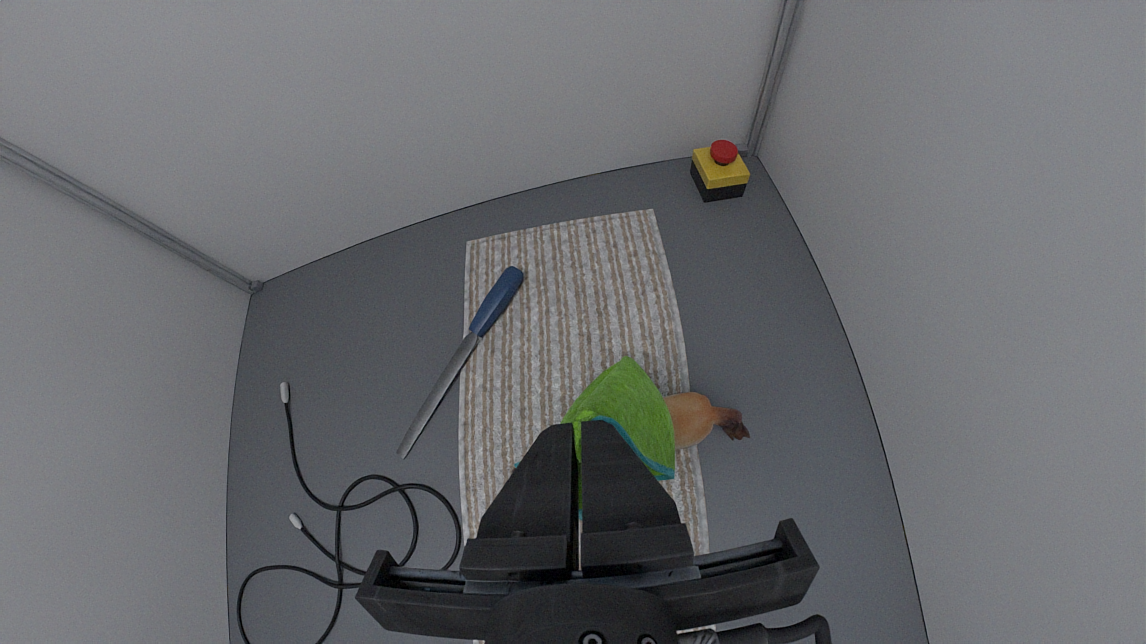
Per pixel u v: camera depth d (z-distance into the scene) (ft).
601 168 1.858
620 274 1.635
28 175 0.768
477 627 0.305
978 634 0.678
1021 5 0.390
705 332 1.500
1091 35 0.310
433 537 1.336
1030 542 0.558
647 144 1.739
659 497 0.408
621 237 1.704
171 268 1.429
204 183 1.227
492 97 1.340
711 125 1.655
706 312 1.531
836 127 1.108
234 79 0.903
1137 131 0.295
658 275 1.608
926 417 0.950
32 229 0.787
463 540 1.320
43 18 0.490
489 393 1.520
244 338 1.891
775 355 1.420
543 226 1.789
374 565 0.332
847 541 1.101
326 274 1.942
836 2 0.847
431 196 1.795
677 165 1.844
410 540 1.339
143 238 1.270
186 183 1.185
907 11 0.632
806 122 1.279
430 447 1.481
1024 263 0.551
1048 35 0.370
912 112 0.754
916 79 0.697
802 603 1.048
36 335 0.784
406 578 0.340
